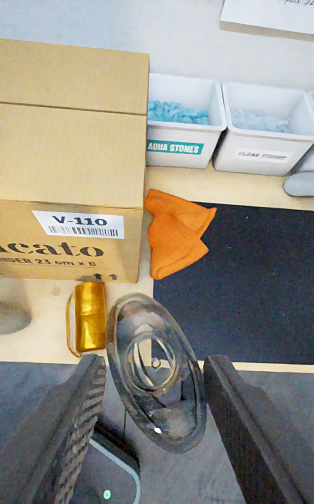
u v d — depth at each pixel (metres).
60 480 0.064
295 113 0.576
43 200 0.222
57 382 1.127
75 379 0.097
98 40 0.500
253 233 0.520
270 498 0.056
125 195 0.231
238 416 0.078
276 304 0.456
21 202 0.225
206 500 0.992
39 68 0.304
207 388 0.120
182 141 0.513
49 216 0.244
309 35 0.480
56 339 0.401
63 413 0.077
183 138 0.506
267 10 0.438
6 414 1.061
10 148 0.244
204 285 0.461
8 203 0.225
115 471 0.812
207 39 0.492
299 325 0.442
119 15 0.462
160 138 0.506
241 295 0.458
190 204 0.538
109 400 1.114
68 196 0.225
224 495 1.003
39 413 0.076
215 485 1.014
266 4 0.431
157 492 0.990
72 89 0.292
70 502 0.770
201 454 1.055
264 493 0.060
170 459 1.039
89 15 0.464
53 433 0.069
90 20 0.471
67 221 0.252
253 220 0.535
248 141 0.506
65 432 0.069
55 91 0.288
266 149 0.523
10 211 0.237
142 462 1.028
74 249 0.316
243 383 0.094
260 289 0.466
